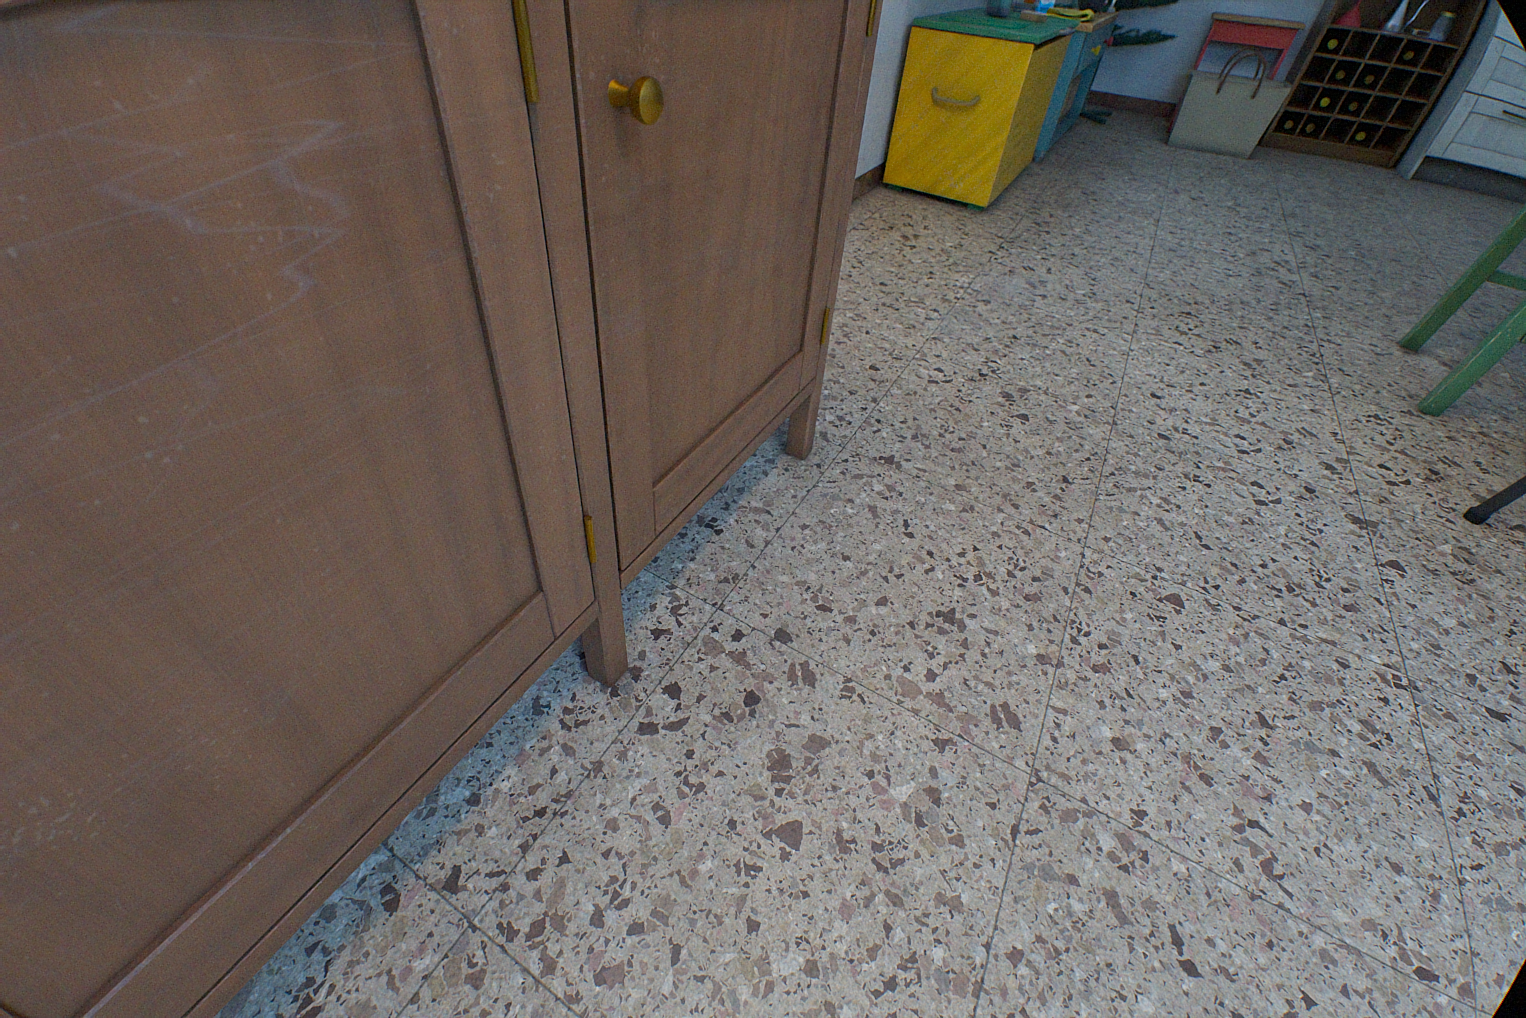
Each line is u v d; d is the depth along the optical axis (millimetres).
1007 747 690
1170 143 3016
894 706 718
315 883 417
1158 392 1282
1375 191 2629
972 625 810
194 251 242
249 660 323
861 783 650
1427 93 2832
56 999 299
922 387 1228
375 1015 488
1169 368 1361
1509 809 675
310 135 261
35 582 237
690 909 556
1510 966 558
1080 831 628
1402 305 1719
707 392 661
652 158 451
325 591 347
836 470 1022
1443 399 1265
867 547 900
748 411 758
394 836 581
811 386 928
